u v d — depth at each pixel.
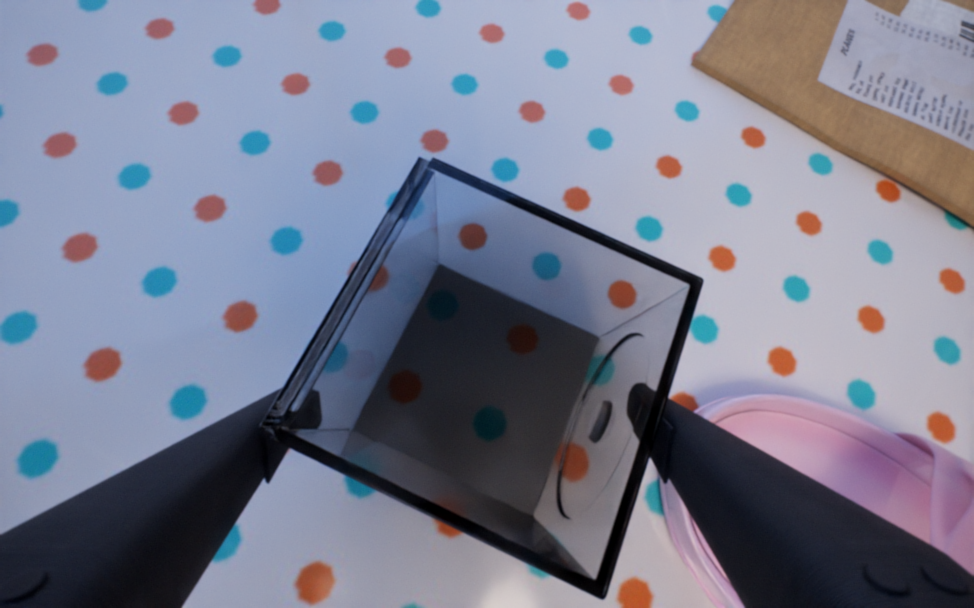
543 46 0.228
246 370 0.170
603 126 0.217
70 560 0.059
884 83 0.233
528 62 0.224
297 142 0.200
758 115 0.227
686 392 0.182
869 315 0.200
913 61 0.238
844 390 0.188
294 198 0.192
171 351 0.169
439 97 0.213
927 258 0.211
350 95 0.209
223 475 0.085
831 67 0.234
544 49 0.227
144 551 0.065
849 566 0.061
